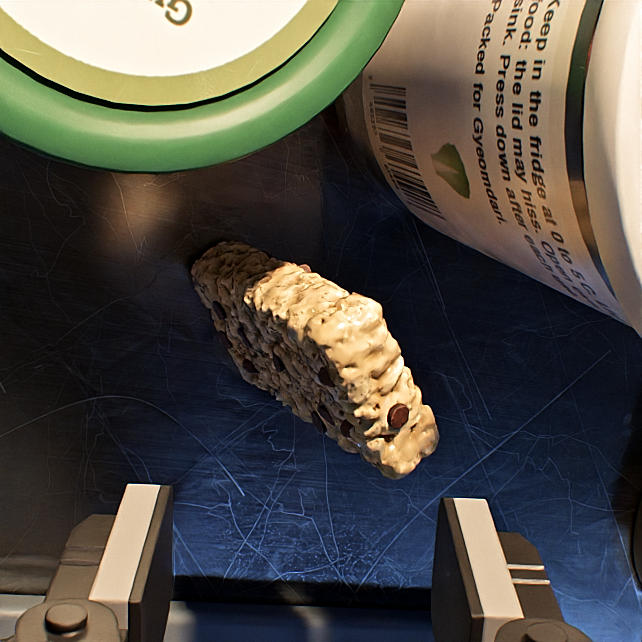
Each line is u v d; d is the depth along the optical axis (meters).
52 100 0.214
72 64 0.213
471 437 0.366
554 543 0.391
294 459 0.341
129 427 0.316
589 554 0.399
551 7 0.215
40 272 0.296
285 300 0.259
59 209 0.295
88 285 0.303
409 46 0.269
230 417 0.329
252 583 0.344
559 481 0.386
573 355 0.376
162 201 0.306
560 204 0.218
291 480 0.342
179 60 0.221
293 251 0.325
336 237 0.330
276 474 0.339
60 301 0.300
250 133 0.229
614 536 0.402
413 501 0.362
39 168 0.291
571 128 0.207
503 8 0.232
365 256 0.336
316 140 0.321
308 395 0.273
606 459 0.392
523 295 0.362
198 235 0.312
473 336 0.358
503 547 0.174
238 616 0.332
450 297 0.351
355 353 0.241
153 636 0.165
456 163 0.255
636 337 0.386
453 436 0.363
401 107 0.274
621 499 0.399
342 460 0.348
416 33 0.267
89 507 0.316
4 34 0.207
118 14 0.214
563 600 0.398
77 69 0.213
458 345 0.356
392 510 0.359
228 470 0.332
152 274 0.309
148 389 0.316
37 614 0.142
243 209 0.316
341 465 0.348
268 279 0.275
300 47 0.231
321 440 0.343
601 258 0.202
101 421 0.312
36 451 0.307
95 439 0.313
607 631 0.410
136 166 0.221
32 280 0.296
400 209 0.321
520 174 0.229
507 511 0.379
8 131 0.210
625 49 0.186
